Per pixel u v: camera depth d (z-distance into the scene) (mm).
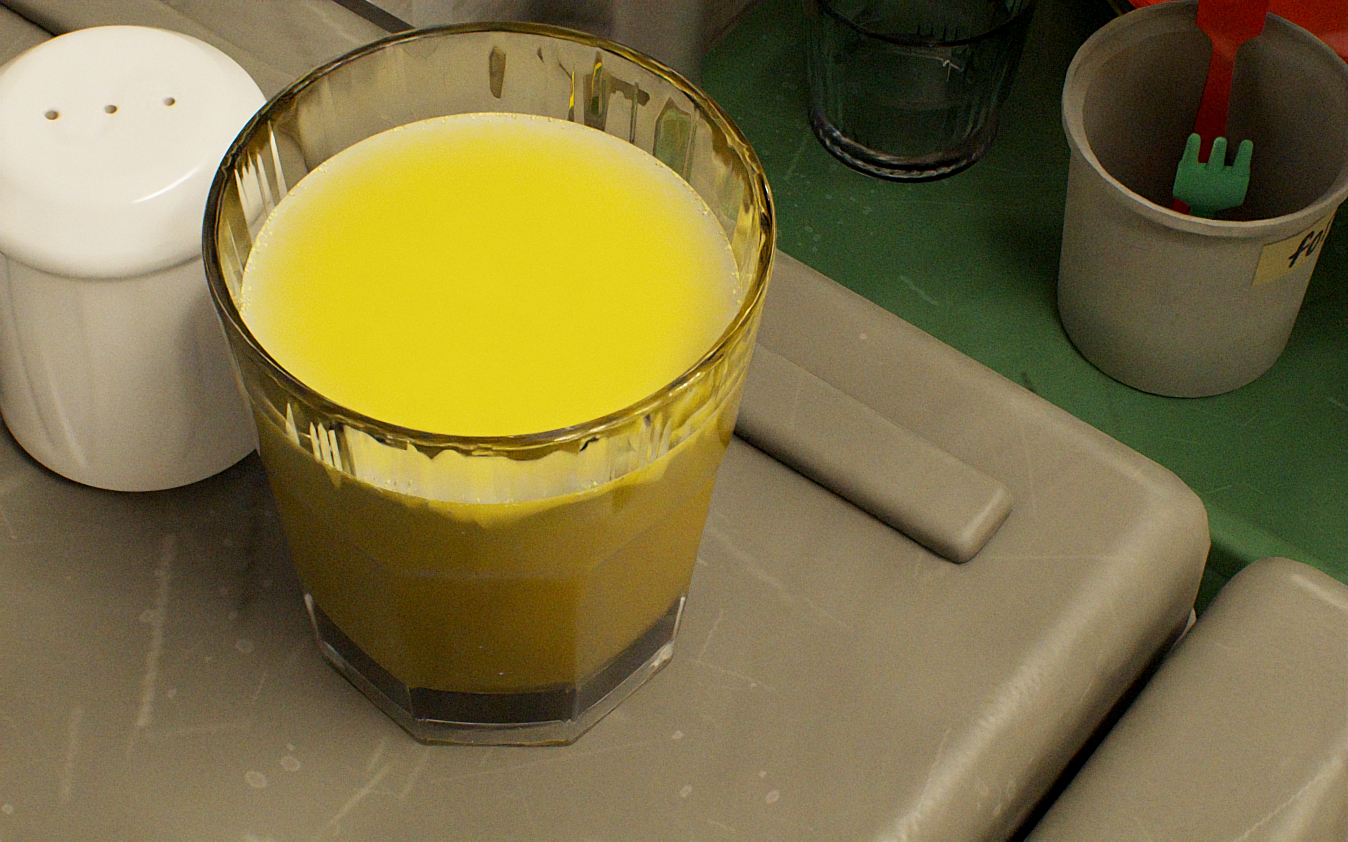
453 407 493
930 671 566
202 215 535
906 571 578
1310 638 577
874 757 555
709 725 558
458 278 509
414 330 502
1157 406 1154
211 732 554
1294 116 1139
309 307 504
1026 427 599
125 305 541
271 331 501
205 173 536
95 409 563
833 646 568
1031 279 1188
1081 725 576
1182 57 1140
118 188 531
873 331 612
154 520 581
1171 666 576
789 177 1215
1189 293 1105
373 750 553
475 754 553
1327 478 1136
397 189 519
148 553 576
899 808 549
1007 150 1226
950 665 566
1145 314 1121
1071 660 571
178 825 543
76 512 581
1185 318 1116
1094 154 1155
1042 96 1243
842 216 1204
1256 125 1155
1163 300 1111
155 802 545
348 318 503
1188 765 560
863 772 553
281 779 549
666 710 559
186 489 585
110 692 558
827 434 589
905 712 560
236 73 553
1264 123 1152
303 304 505
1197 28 1131
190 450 575
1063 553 582
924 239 1198
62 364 555
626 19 1125
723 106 1235
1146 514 588
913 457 586
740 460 592
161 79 547
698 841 544
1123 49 1125
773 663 566
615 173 523
